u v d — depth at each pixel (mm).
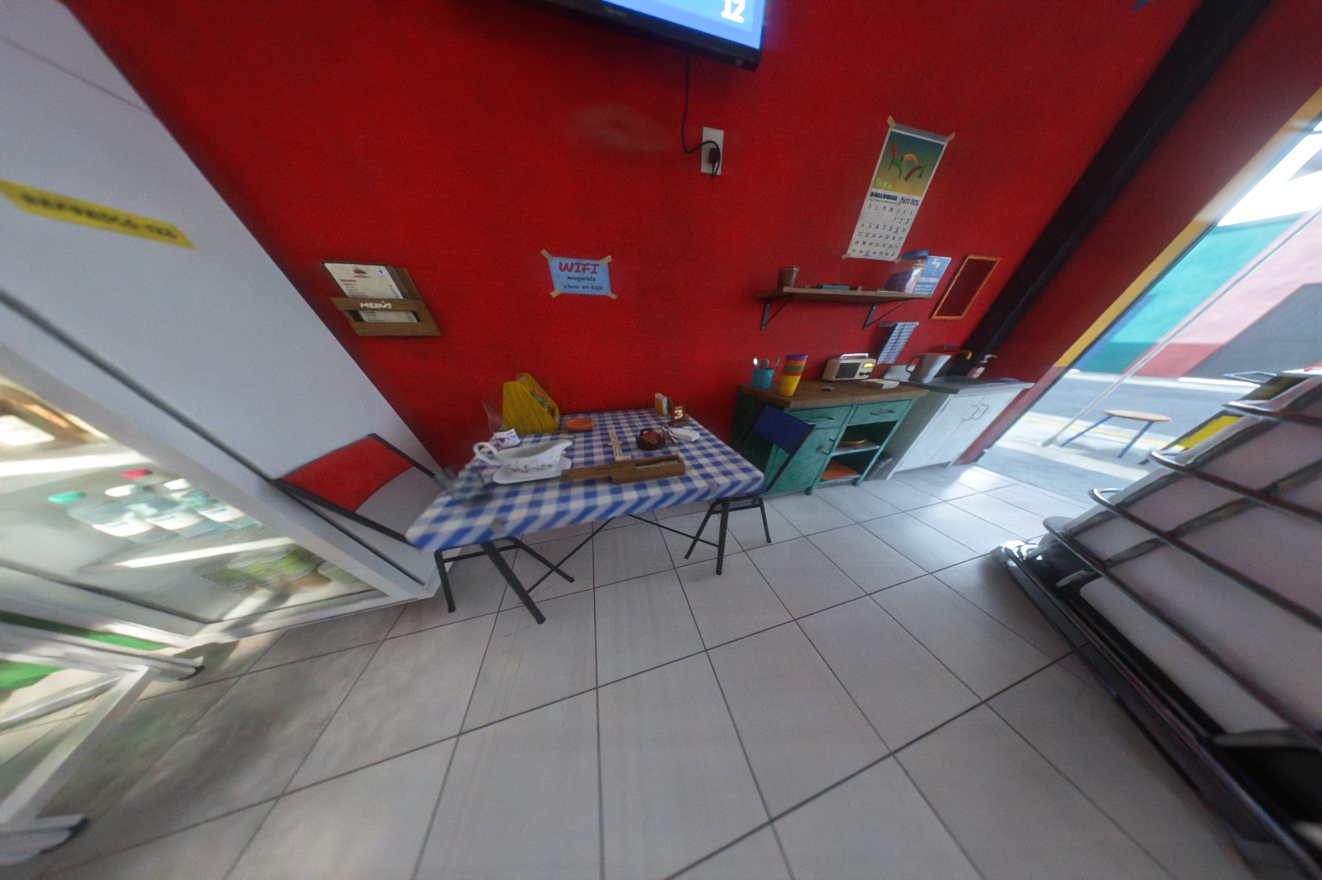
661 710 676
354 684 732
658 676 744
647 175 790
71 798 552
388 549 814
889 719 658
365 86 581
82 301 399
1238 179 963
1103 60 925
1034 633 844
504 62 609
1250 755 524
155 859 487
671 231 889
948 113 897
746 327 1177
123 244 447
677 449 822
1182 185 1033
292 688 723
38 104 397
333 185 649
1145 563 714
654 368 1178
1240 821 518
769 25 680
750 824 518
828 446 1305
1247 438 610
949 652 795
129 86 491
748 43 614
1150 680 651
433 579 968
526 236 800
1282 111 872
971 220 1156
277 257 695
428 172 676
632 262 913
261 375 594
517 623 882
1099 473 1794
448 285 820
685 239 914
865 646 812
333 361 767
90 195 425
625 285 950
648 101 703
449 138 653
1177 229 1057
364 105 595
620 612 916
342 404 766
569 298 928
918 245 1160
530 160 710
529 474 651
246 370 571
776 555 1147
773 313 1171
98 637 692
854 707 679
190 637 726
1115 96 1006
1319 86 825
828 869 475
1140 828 512
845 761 594
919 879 465
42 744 626
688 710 676
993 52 832
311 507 646
